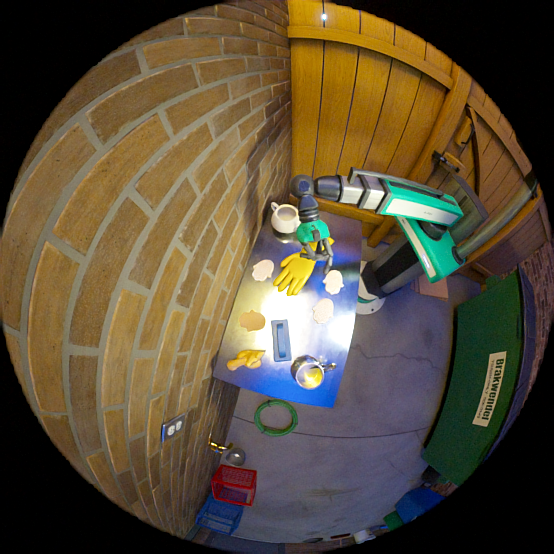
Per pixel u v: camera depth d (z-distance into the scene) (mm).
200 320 420
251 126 377
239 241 571
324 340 576
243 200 501
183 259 305
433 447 503
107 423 102
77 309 99
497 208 417
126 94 54
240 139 358
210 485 612
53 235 57
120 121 76
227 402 835
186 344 362
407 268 863
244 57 165
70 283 88
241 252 610
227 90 209
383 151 705
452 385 784
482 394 358
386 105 432
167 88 99
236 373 546
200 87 149
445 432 507
